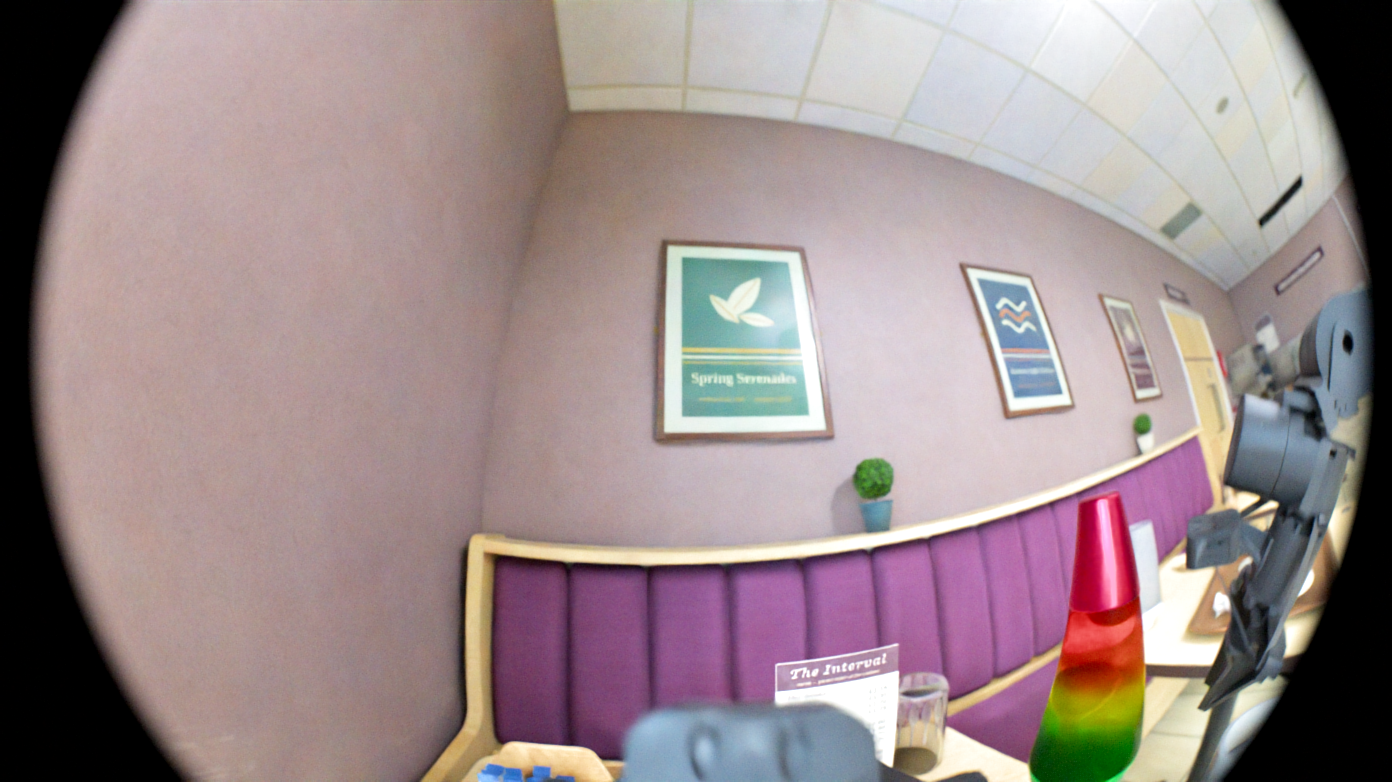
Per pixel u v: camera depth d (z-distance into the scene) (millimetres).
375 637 433
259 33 162
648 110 1788
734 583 883
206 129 146
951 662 753
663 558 849
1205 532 88
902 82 1554
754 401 1196
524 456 1075
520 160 1222
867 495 1003
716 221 1498
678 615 821
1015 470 1176
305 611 296
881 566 915
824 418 1192
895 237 1573
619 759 611
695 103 1757
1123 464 1045
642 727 51
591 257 1379
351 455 487
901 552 930
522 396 1148
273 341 326
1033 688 592
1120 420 1316
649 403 1179
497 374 1162
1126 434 1286
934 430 1220
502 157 1069
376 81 442
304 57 262
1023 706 534
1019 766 185
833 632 807
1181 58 656
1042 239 1770
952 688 707
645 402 1180
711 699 709
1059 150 1702
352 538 452
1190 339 1769
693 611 829
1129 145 1438
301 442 372
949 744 297
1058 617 778
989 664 731
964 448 1200
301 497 355
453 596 748
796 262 1432
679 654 771
